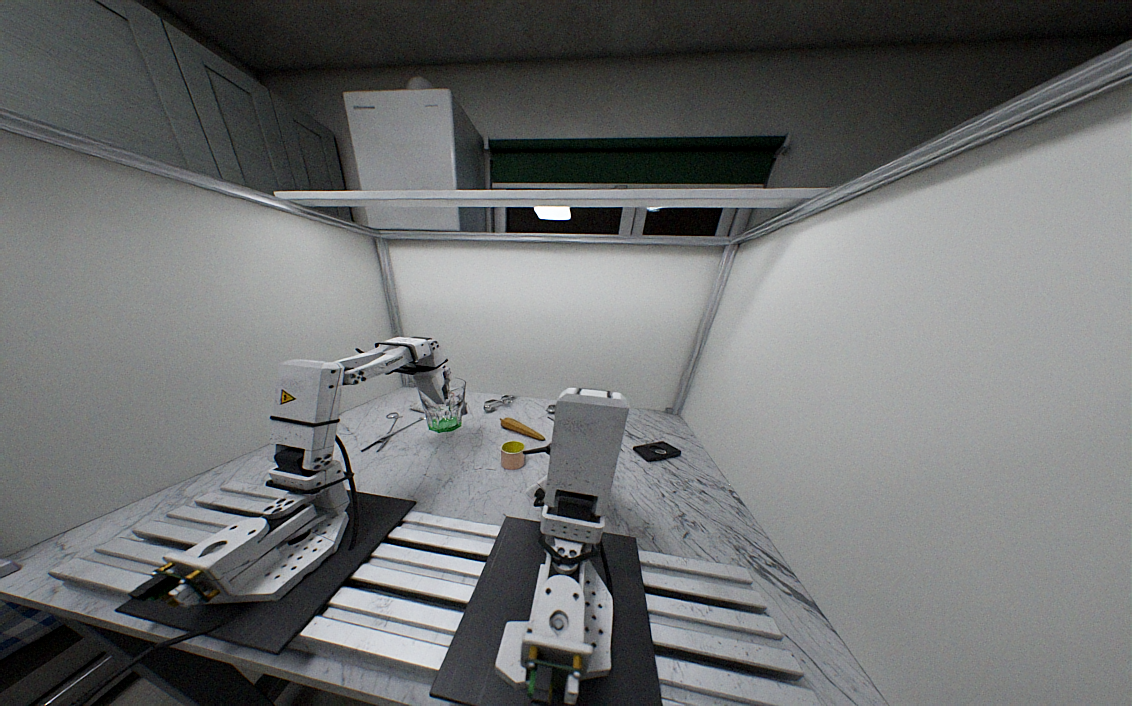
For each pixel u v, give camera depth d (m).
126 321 0.333
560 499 0.216
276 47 1.015
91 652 0.567
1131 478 0.130
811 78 0.945
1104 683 0.129
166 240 0.354
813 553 0.288
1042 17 0.788
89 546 0.298
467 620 0.218
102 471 0.332
